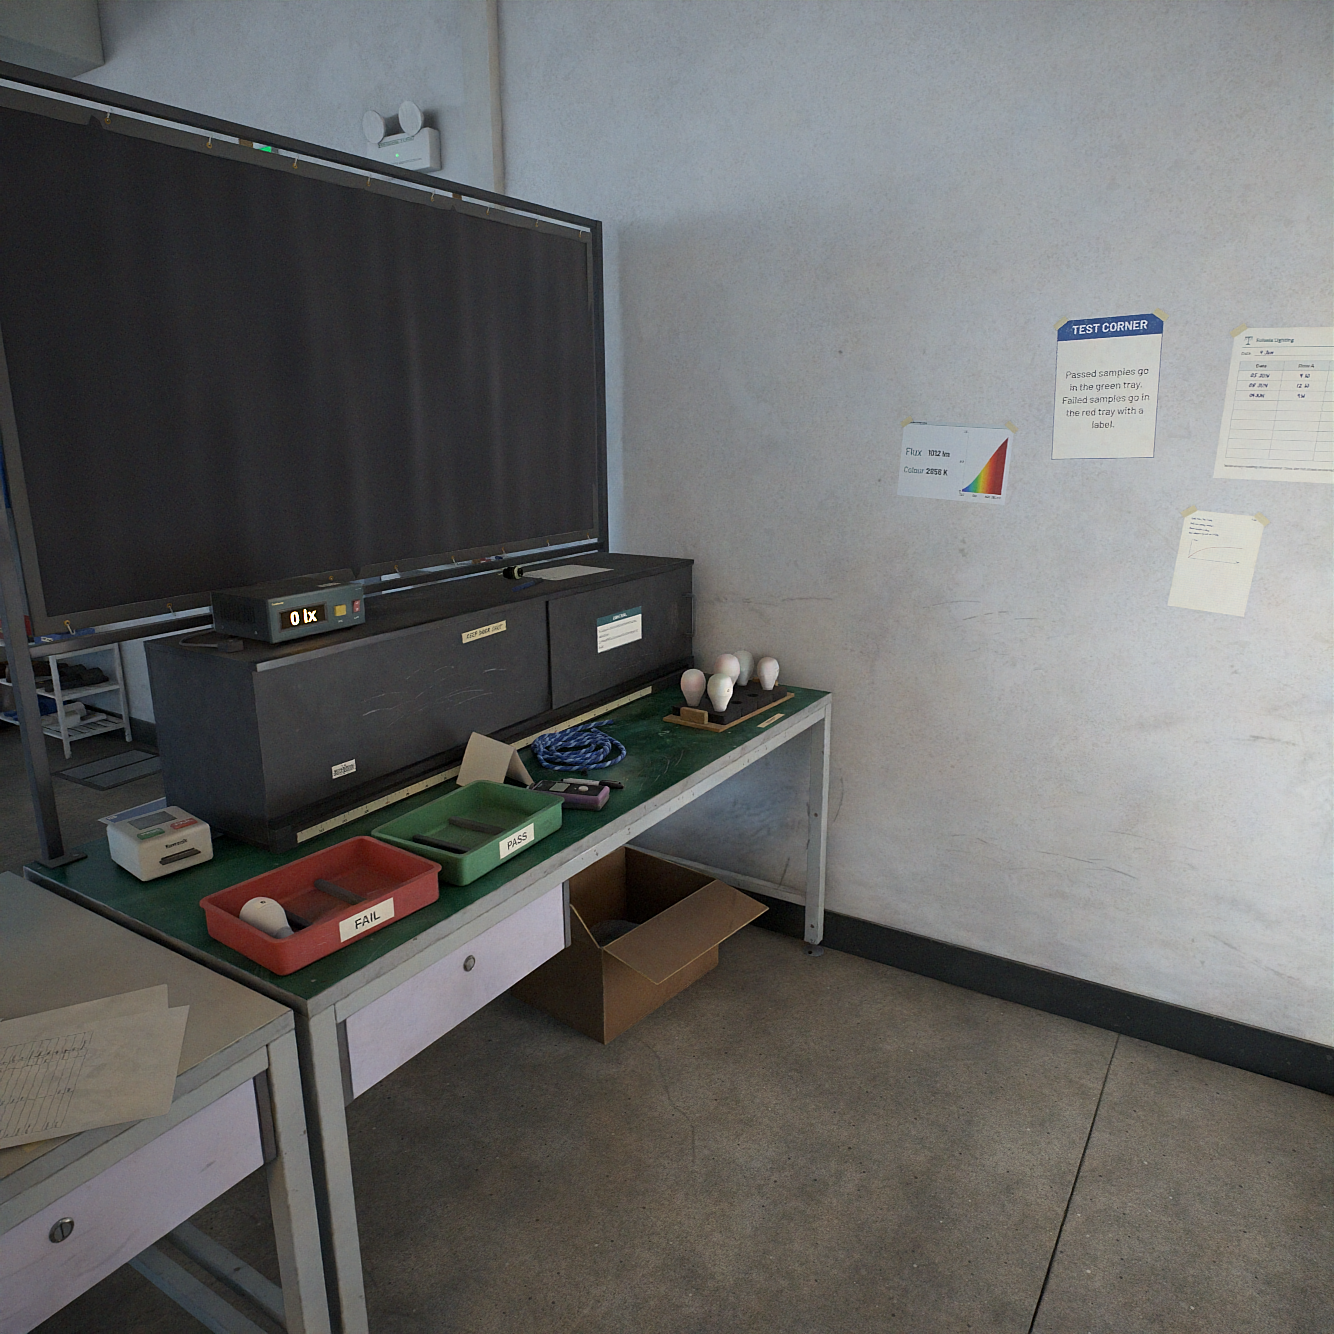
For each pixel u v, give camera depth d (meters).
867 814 2.628
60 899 1.479
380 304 2.042
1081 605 2.224
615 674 2.416
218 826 1.709
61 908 1.451
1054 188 2.076
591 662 2.324
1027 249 2.129
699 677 2.320
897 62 2.191
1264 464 1.976
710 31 2.407
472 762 1.923
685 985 2.578
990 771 2.420
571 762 2.036
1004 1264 1.725
